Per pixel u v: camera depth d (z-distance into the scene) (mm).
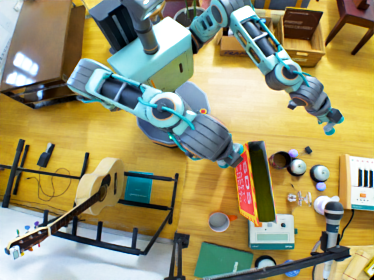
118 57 825
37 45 1687
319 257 431
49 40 1681
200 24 765
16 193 1790
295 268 405
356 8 1347
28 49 1690
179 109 352
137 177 1698
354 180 785
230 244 828
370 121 1575
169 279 428
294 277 757
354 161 806
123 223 1615
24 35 1755
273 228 781
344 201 768
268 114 1708
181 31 822
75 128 1904
